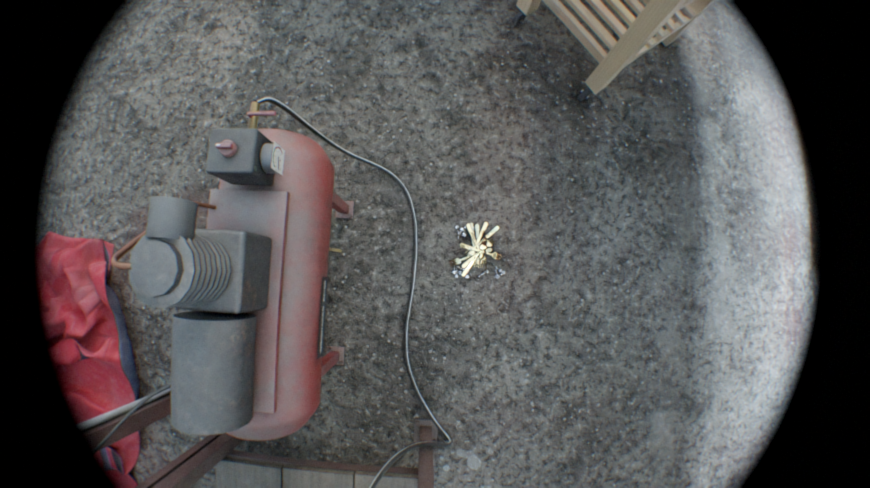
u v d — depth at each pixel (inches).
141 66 48.19
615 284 45.79
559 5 39.95
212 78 47.94
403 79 47.89
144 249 18.00
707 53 48.64
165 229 18.05
